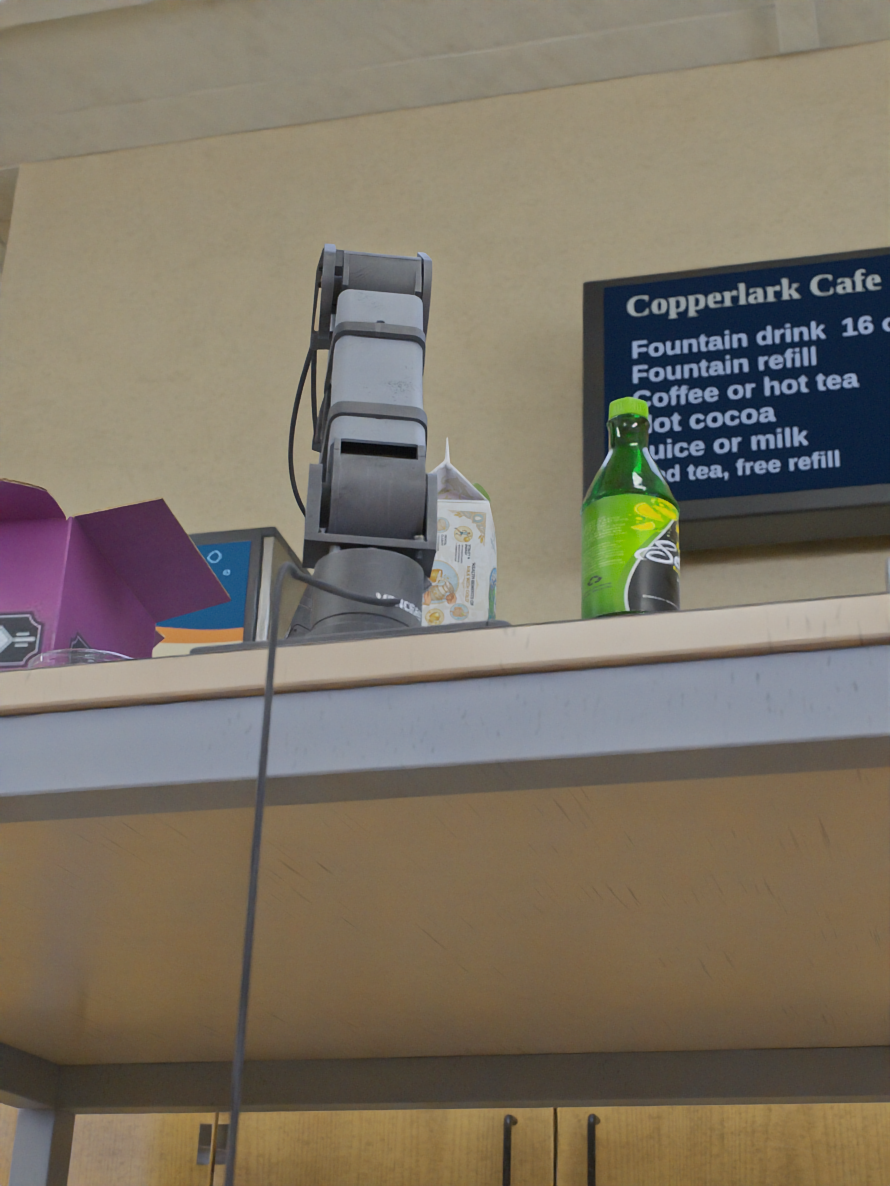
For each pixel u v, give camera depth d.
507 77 3.740
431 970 1.592
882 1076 1.828
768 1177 2.052
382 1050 1.947
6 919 1.471
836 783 1.100
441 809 1.171
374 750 0.957
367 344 1.211
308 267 3.724
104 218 3.921
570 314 3.514
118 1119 2.271
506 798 1.146
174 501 3.555
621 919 1.412
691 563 3.222
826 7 3.529
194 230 3.843
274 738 0.977
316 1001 1.727
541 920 1.422
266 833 1.231
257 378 3.634
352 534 1.059
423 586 1.066
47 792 1.005
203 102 3.841
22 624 1.539
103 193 3.953
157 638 1.837
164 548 1.664
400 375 1.190
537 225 3.626
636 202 3.590
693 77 3.689
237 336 3.692
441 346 3.557
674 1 3.527
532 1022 1.787
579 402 3.423
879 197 3.455
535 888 1.337
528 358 3.494
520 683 0.950
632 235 3.558
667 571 1.114
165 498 3.564
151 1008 1.780
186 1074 2.041
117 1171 2.242
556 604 3.253
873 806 1.138
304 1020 1.812
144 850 1.277
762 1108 2.086
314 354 1.342
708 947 1.486
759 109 3.614
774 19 3.564
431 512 1.058
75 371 3.758
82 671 1.019
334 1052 1.967
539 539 3.318
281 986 1.671
